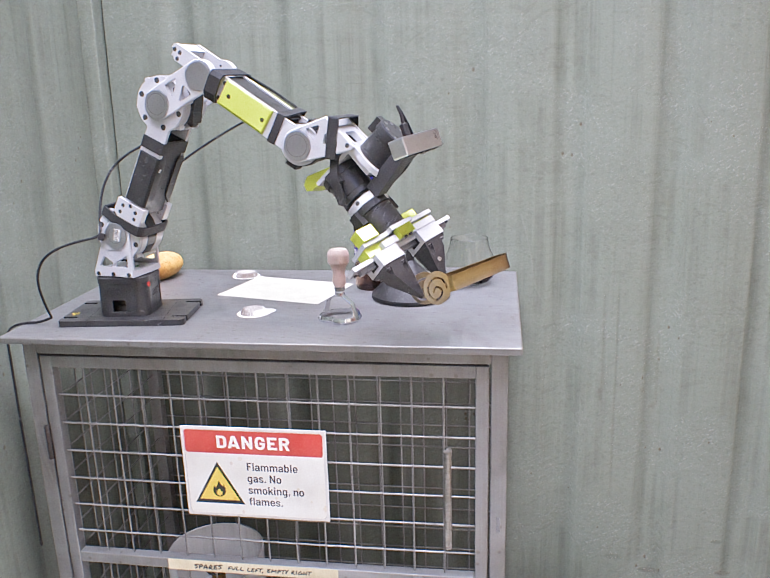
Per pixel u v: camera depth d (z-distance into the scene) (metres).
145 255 1.686
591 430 1.641
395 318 1.246
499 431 1.157
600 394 1.618
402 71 1.509
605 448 1.647
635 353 1.585
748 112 1.437
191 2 1.548
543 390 1.634
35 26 1.423
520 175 1.527
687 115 1.471
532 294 1.585
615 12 1.426
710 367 1.570
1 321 1.342
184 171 1.647
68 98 1.507
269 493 1.238
